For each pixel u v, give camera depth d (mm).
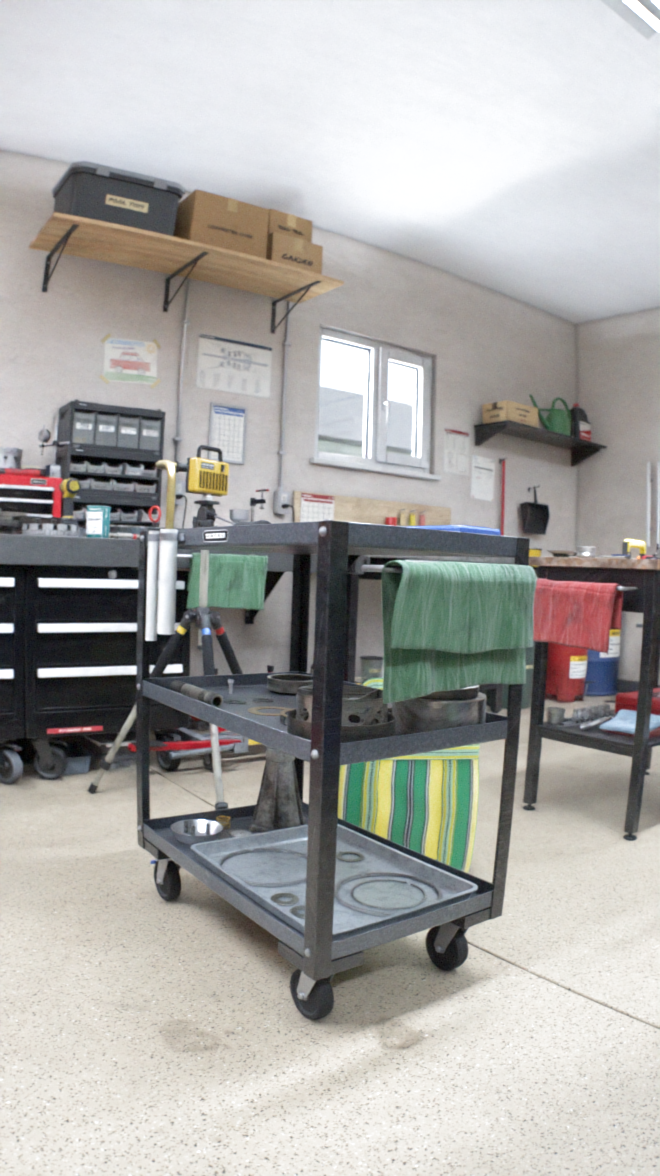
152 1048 1121
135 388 3597
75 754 2973
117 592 2760
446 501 4815
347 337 4359
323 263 4185
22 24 2129
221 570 2879
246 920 1660
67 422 3250
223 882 1409
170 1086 1019
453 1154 876
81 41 2291
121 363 3543
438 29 2249
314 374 4193
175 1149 868
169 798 2570
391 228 4111
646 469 5102
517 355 5164
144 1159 838
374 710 1243
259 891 1446
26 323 3253
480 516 5000
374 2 2115
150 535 1608
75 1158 818
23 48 2284
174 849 1581
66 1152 827
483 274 4727
